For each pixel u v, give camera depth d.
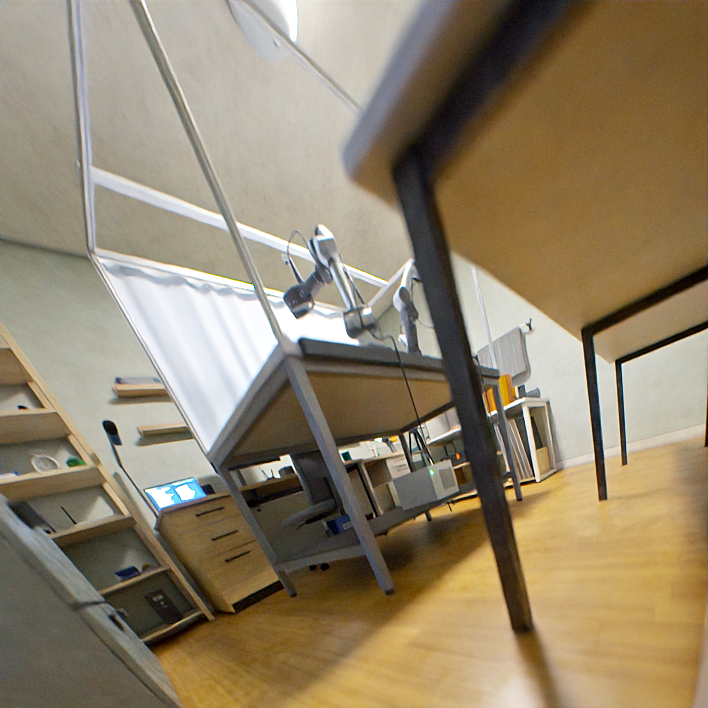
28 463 1.484
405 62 0.236
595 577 0.721
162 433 1.933
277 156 1.471
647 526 0.910
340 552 1.150
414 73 0.240
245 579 1.850
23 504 0.617
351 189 1.784
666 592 0.568
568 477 2.470
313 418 0.841
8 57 0.888
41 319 1.474
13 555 0.454
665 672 0.402
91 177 0.797
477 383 0.420
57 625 0.498
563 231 0.514
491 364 2.869
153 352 1.176
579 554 0.883
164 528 1.724
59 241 1.454
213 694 0.843
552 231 0.505
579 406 2.759
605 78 0.287
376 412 1.625
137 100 1.097
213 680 0.945
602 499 1.384
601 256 0.632
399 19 1.131
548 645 0.547
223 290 1.363
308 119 1.363
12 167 1.133
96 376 1.663
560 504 1.596
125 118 1.132
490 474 0.465
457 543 1.524
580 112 0.315
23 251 1.401
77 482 1.552
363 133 0.280
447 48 0.230
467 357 0.397
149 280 1.145
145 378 1.821
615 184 0.437
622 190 0.454
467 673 0.553
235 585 1.805
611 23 0.244
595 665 0.462
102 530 1.633
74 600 0.515
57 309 1.515
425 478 1.578
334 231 2.041
